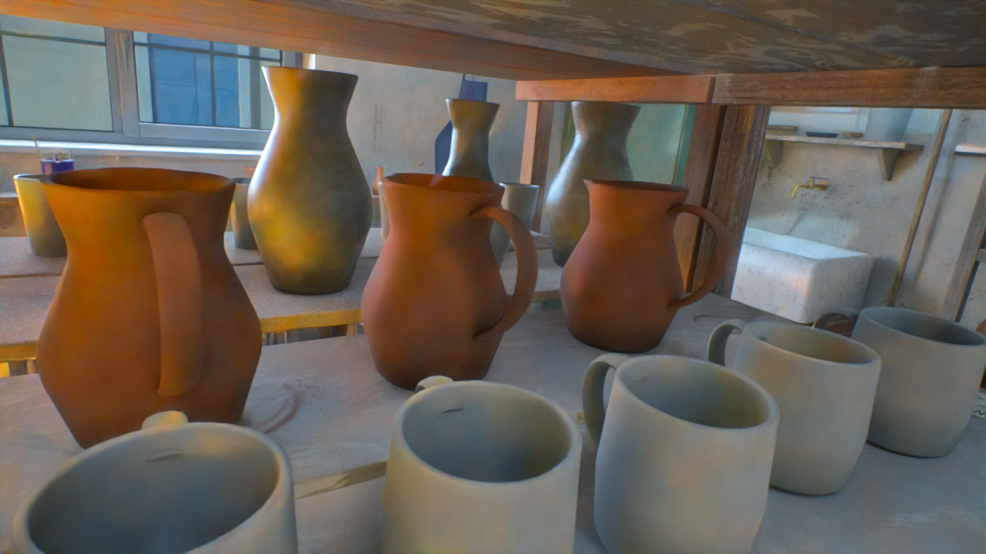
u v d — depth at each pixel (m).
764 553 0.319
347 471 0.363
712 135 0.846
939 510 0.370
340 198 0.652
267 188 0.642
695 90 0.826
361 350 0.546
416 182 0.515
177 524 0.238
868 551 0.327
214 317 0.351
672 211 0.552
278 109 0.651
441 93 2.955
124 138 2.502
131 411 0.326
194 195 0.326
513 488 0.206
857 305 2.453
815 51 0.544
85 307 0.320
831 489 0.369
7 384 0.432
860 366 0.344
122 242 0.316
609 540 0.302
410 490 0.218
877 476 0.404
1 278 0.675
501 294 0.477
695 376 0.334
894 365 0.424
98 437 0.336
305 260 0.663
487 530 0.208
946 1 0.336
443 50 0.779
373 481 0.353
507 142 3.239
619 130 0.862
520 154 3.306
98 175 0.367
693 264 0.901
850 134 2.439
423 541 0.217
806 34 0.475
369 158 2.856
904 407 0.422
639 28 0.500
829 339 0.409
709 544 0.270
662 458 0.269
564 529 0.227
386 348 0.456
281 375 0.482
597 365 0.355
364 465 0.370
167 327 0.279
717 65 0.702
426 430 0.274
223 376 0.354
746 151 0.805
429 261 0.439
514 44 0.673
